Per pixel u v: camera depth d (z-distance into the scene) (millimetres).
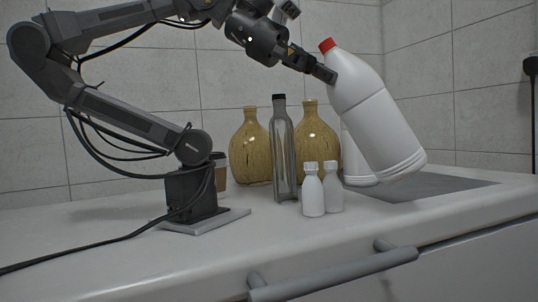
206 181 541
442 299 543
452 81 1057
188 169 530
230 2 532
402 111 1275
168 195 530
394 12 1264
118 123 512
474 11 966
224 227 513
